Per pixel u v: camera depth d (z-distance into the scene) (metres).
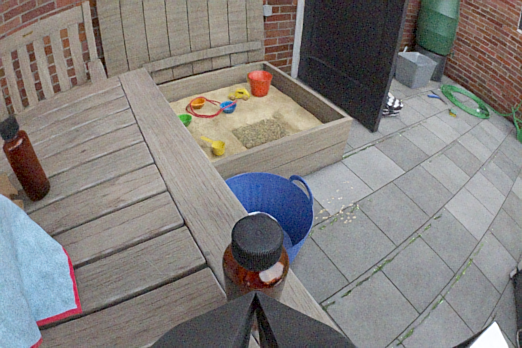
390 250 1.159
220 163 1.111
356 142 1.699
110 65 1.364
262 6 1.629
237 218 0.336
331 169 1.516
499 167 1.628
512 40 1.803
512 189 1.461
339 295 1.017
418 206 1.344
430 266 1.090
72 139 0.439
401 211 1.319
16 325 0.148
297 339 0.073
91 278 0.266
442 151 1.700
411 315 0.934
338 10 1.620
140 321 0.240
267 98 1.727
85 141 0.440
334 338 0.071
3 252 0.168
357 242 1.192
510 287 0.947
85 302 0.245
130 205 0.352
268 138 1.489
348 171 1.511
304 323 0.086
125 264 0.284
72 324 0.224
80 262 0.280
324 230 1.236
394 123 1.893
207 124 1.505
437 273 1.061
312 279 1.068
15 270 0.183
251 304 0.117
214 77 1.726
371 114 1.737
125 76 0.614
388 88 1.563
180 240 0.312
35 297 0.229
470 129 1.968
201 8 1.453
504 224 1.242
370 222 1.270
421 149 1.696
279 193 1.152
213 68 1.716
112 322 0.235
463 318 0.887
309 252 1.156
